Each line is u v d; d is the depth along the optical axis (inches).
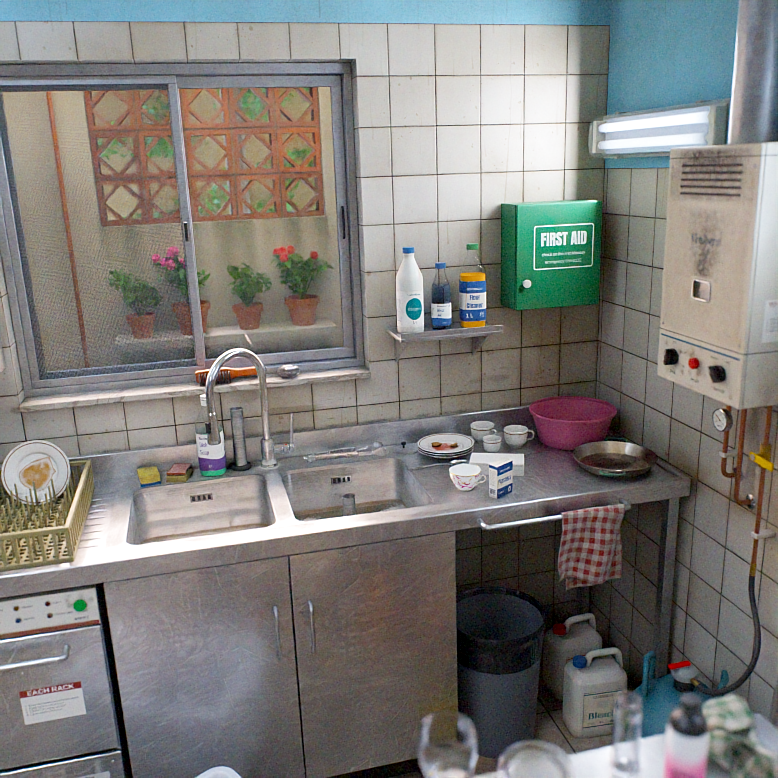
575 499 88.14
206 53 89.19
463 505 87.04
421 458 101.52
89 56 86.35
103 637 79.87
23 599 76.19
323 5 90.93
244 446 99.26
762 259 66.42
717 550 89.20
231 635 82.24
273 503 89.34
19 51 84.57
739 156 66.35
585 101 101.71
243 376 102.90
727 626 88.78
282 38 90.76
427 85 96.22
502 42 97.12
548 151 102.22
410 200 99.38
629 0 95.18
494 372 108.49
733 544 86.30
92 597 77.87
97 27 85.81
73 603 77.54
